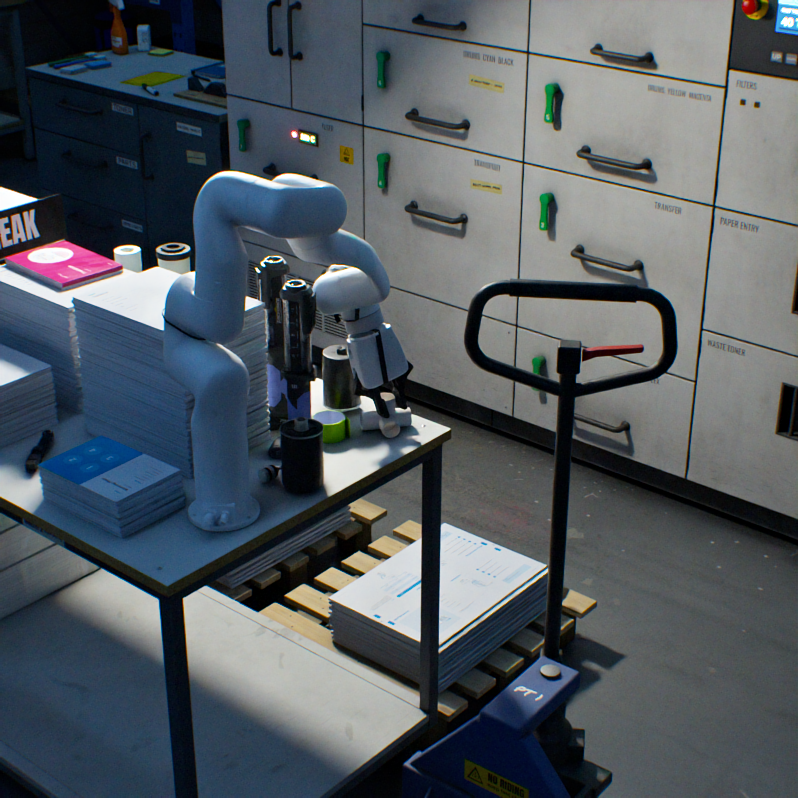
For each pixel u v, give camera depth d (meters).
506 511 4.274
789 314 3.794
